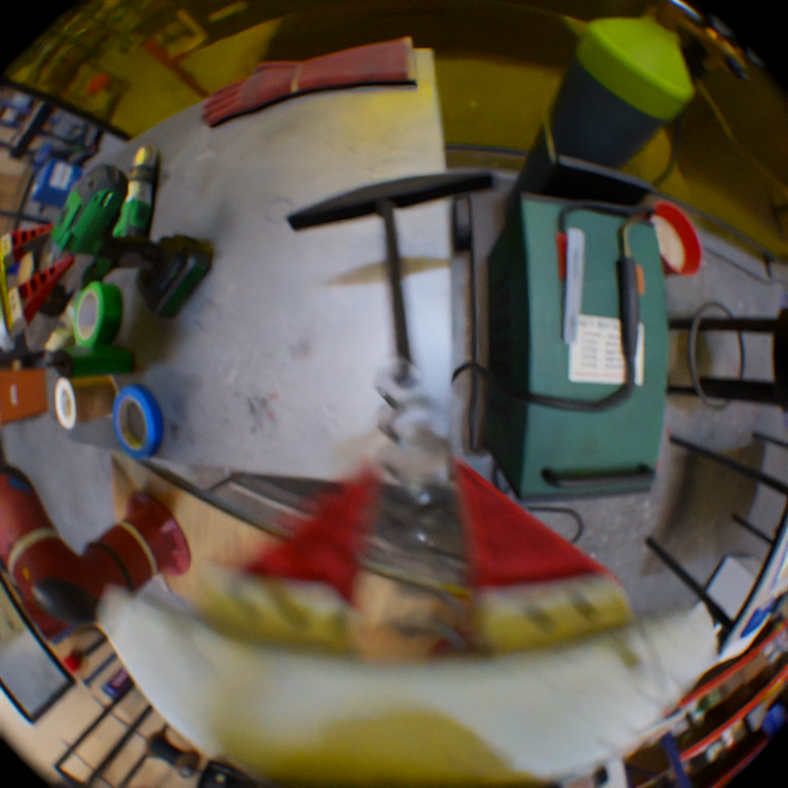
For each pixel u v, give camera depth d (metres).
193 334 0.376
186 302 0.371
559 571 0.071
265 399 0.374
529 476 0.525
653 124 0.207
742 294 0.845
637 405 0.479
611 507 1.109
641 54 0.102
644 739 0.481
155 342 0.387
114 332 0.386
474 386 0.937
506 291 0.644
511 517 0.091
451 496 1.189
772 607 0.283
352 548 0.078
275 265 0.349
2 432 1.870
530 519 0.084
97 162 1.194
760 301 0.813
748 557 0.991
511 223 0.546
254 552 0.076
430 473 0.360
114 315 0.372
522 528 0.081
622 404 0.483
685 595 1.100
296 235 0.341
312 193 0.331
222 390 0.380
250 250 0.350
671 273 0.753
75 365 0.279
